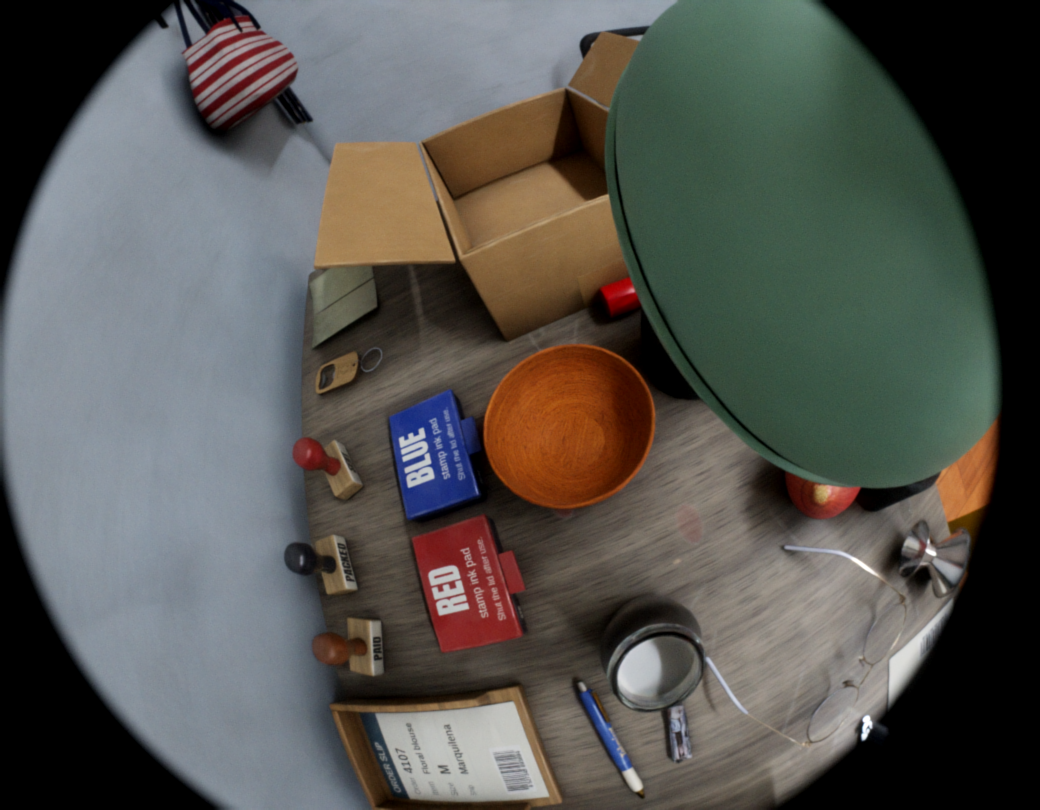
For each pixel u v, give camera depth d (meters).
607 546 0.272
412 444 0.340
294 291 0.554
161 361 0.258
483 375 0.374
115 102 0.160
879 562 0.169
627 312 0.355
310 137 0.815
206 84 0.285
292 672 0.248
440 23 0.646
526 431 0.315
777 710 0.152
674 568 0.246
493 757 0.198
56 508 0.103
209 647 0.183
